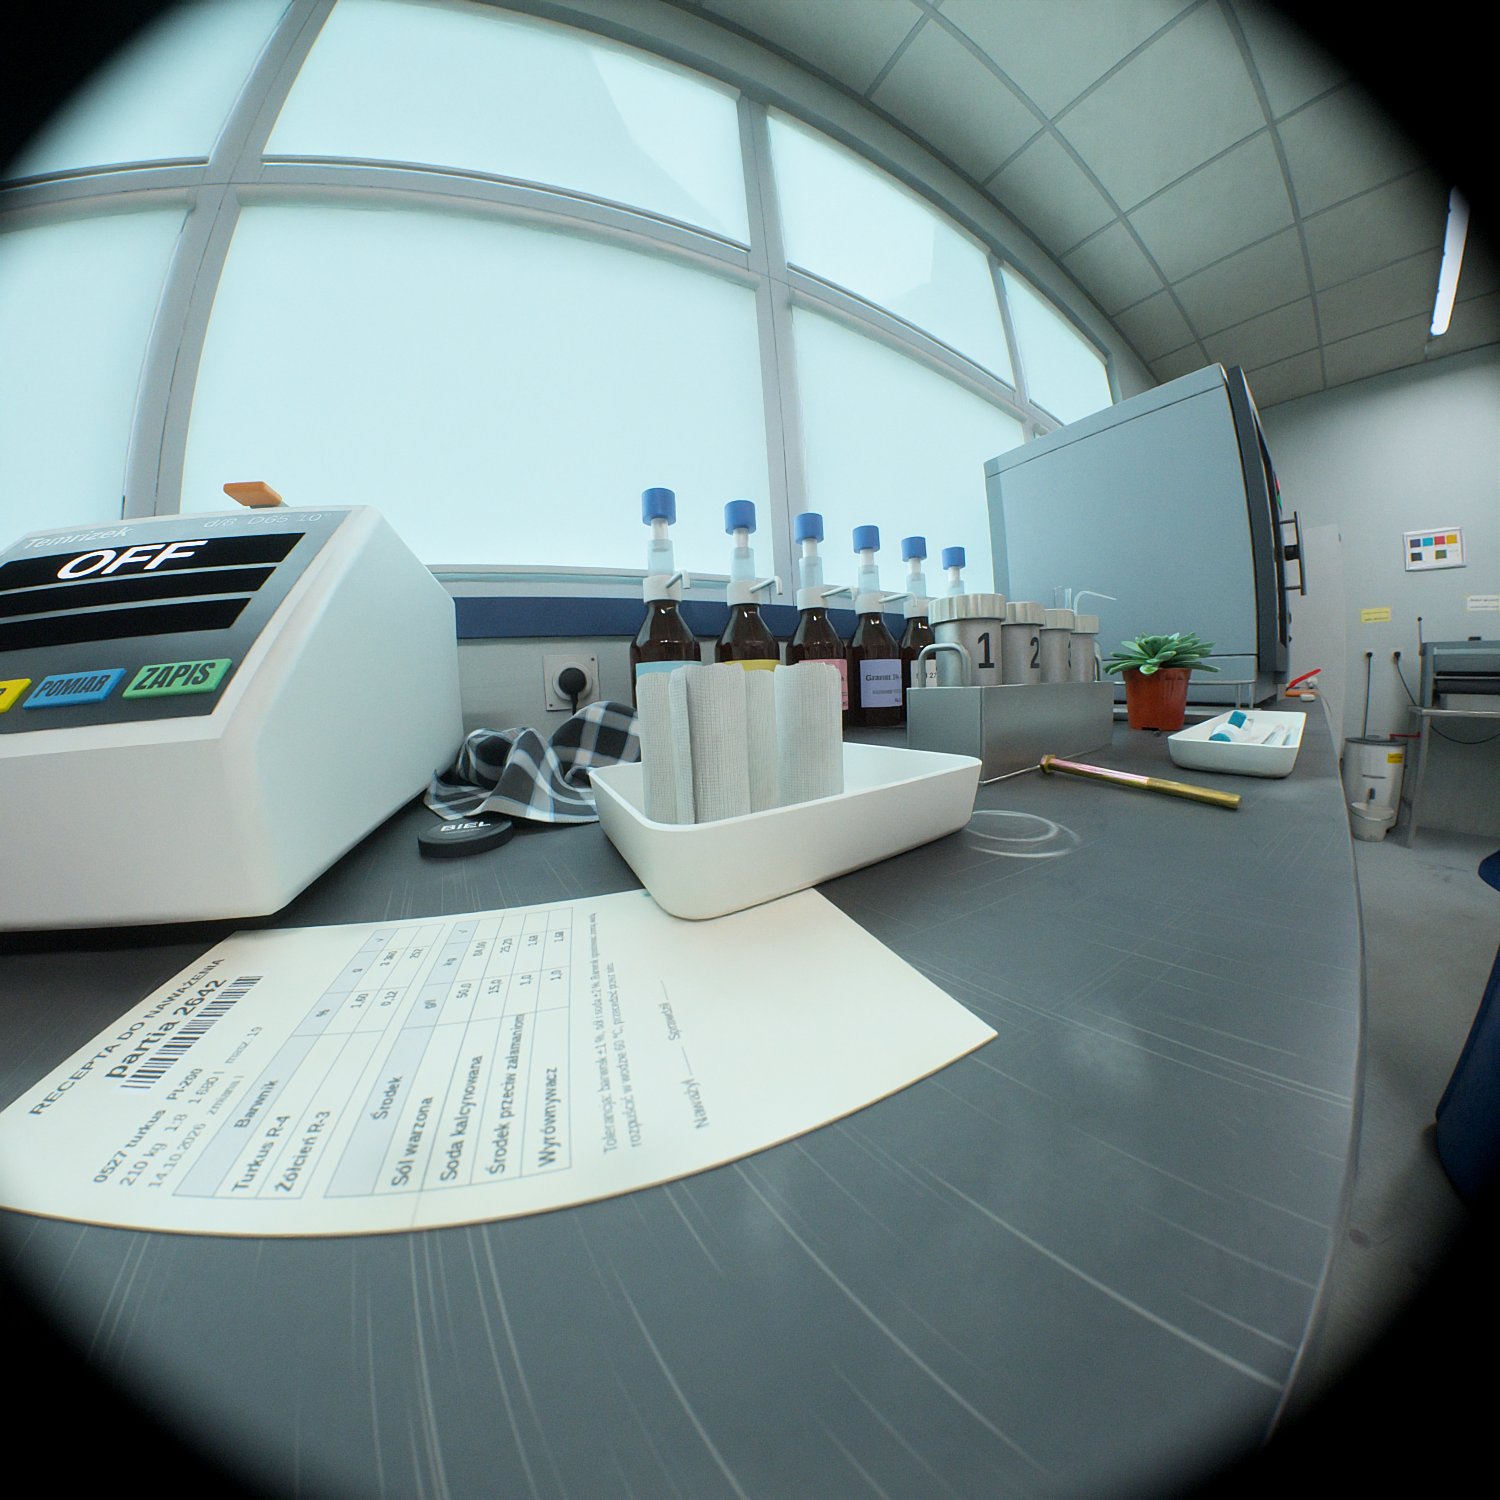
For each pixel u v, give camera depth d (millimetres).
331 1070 63
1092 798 221
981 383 1114
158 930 98
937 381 1006
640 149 616
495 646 581
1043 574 872
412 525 550
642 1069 73
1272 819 147
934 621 307
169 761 86
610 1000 93
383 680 216
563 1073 71
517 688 598
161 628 108
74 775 71
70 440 301
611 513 676
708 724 149
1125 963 85
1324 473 1619
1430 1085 348
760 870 131
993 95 717
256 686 109
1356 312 925
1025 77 638
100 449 327
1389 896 945
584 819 242
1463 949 568
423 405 535
